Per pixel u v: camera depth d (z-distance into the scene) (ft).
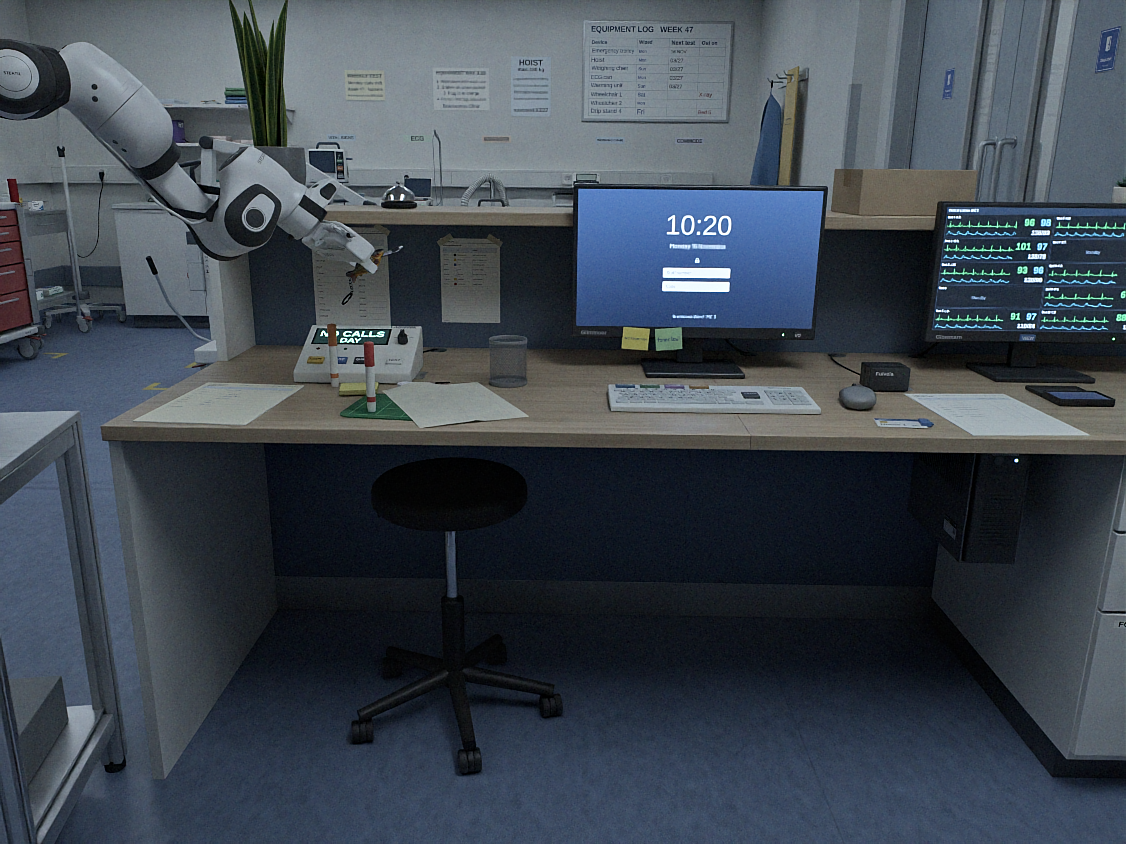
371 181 22.436
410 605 8.206
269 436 5.216
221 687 6.911
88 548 5.566
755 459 7.767
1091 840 5.493
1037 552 6.223
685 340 6.796
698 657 7.496
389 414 5.484
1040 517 6.190
